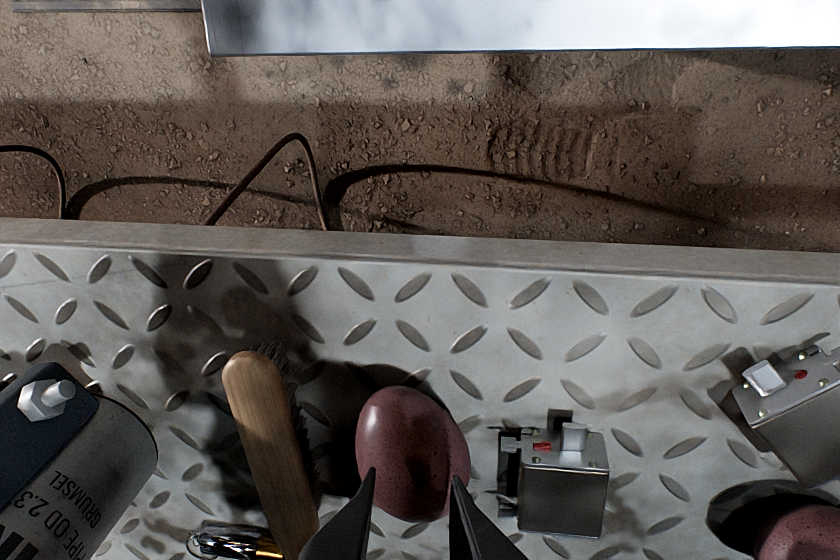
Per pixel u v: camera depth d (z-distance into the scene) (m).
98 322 0.366
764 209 1.093
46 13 1.153
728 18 0.270
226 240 0.349
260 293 0.338
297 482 0.349
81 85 1.206
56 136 1.266
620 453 0.345
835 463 0.290
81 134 1.254
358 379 0.353
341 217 1.240
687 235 1.137
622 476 0.352
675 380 0.318
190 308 0.350
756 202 1.090
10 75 1.222
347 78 1.114
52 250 0.348
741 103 1.023
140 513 0.438
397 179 1.184
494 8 0.284
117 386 0.387
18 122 1.265
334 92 1.129
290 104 1.153
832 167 1.044
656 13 0.274
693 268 0.302
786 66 0.988
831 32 0.266
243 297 0.340
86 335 0.372
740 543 0.359
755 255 0.315
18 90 1.233
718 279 0.292
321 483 0.390
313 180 1.192
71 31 1.161
